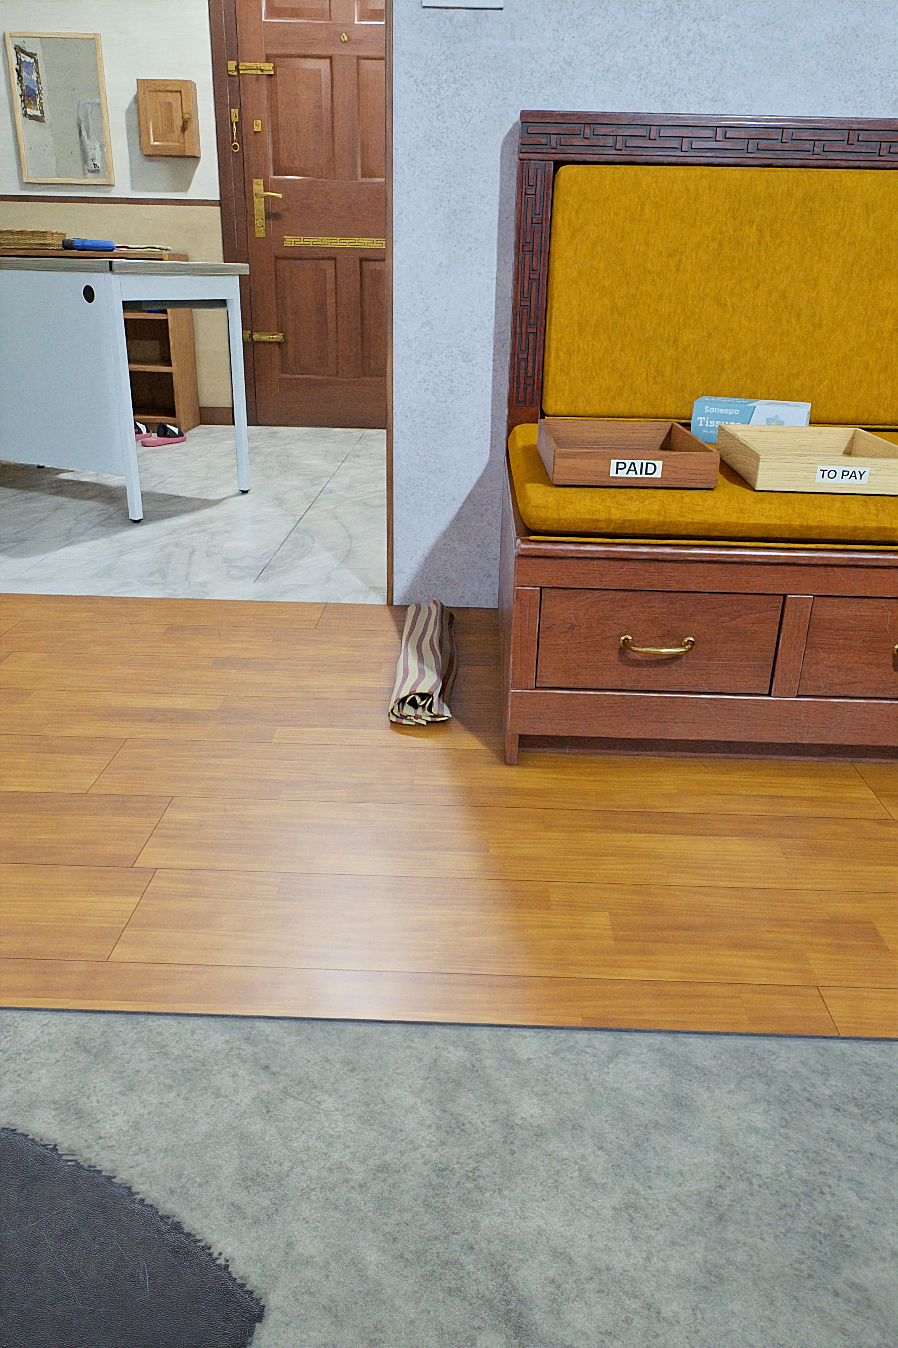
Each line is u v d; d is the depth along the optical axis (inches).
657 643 60.15
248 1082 37.69
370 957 45.22
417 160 78.99
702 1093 37.71
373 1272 30.66
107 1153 34.53
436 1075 38.24
